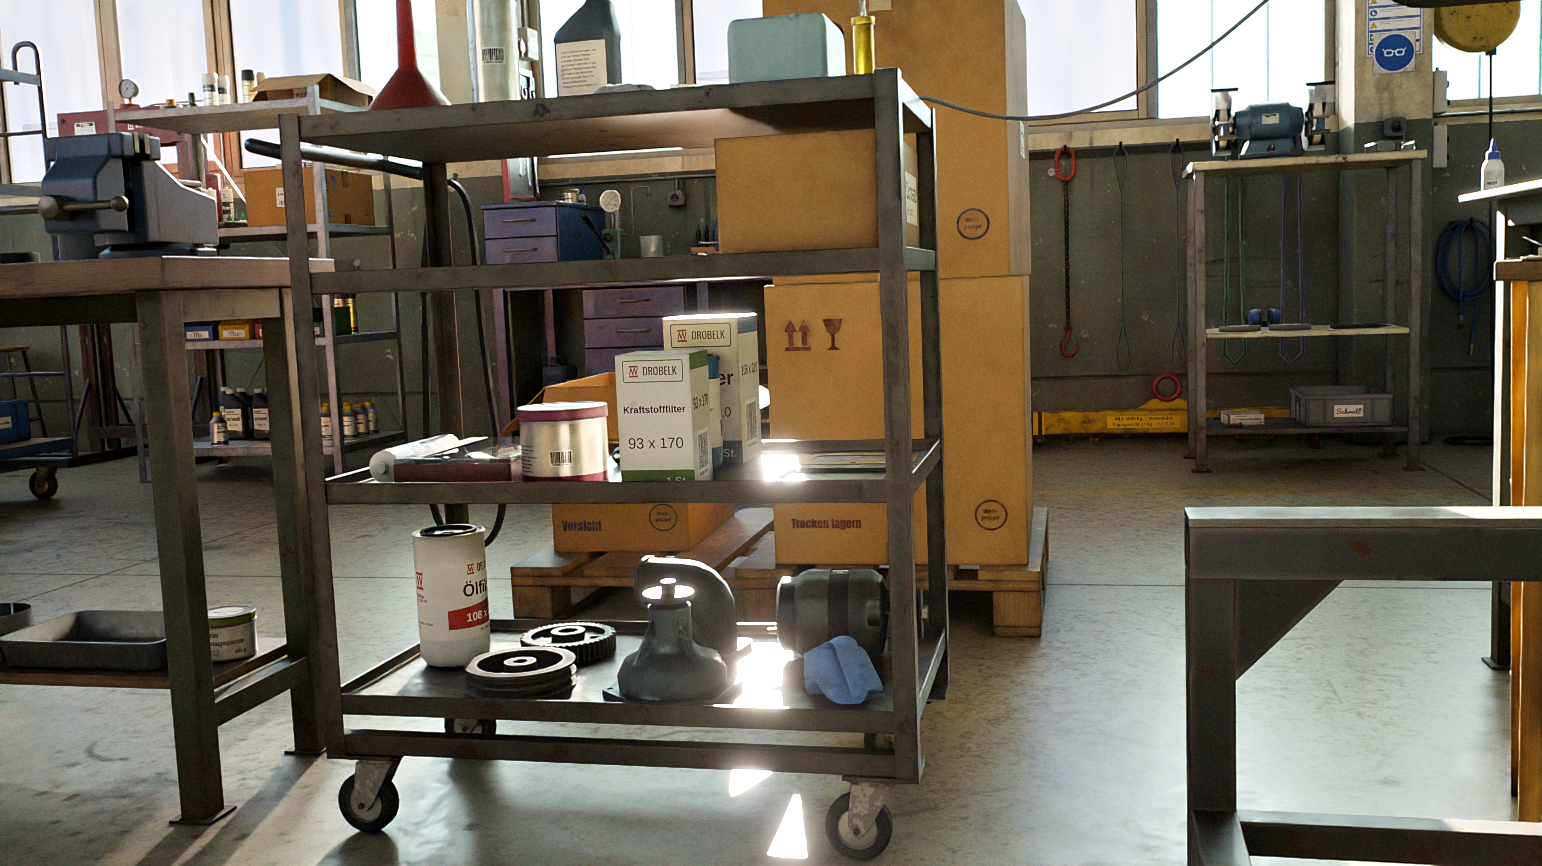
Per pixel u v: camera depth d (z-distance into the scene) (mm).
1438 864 1462
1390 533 1412
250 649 2238
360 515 4888
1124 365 6219
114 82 7272
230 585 3754
